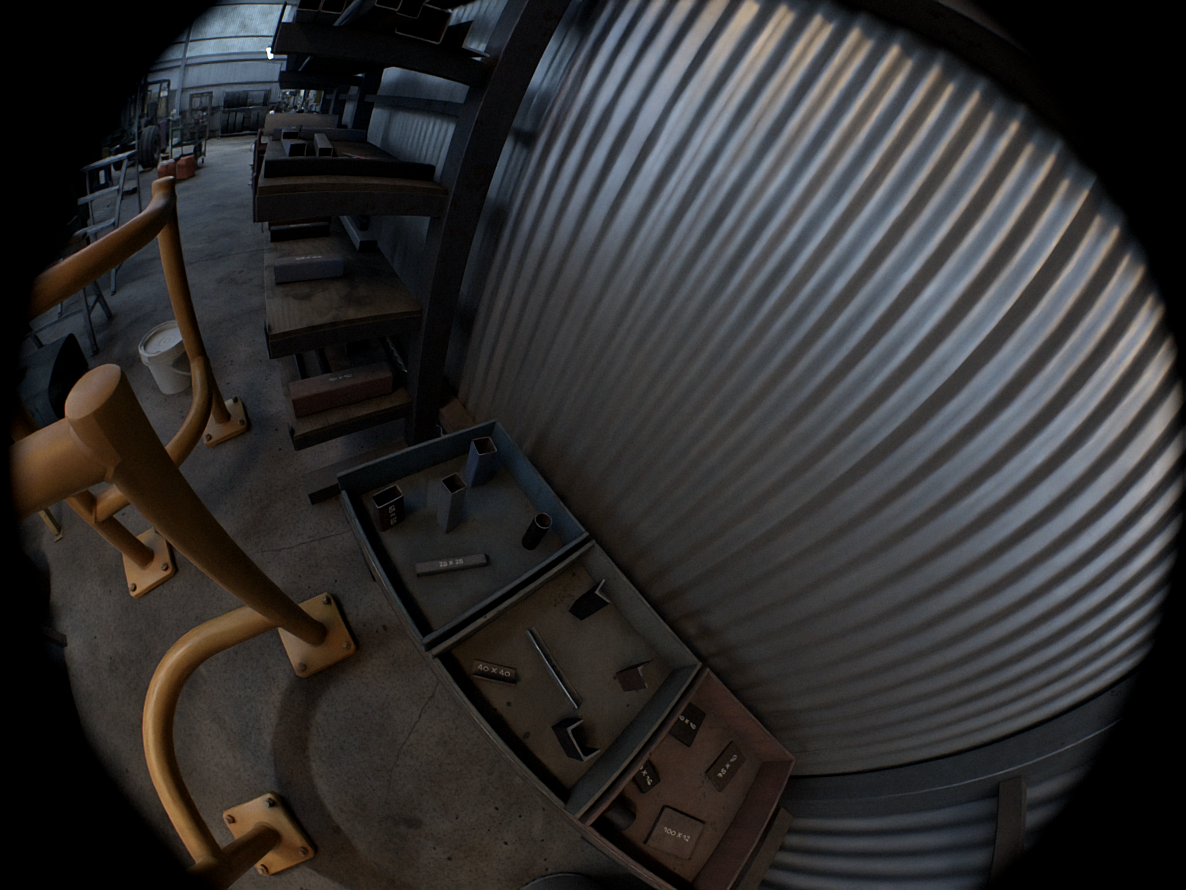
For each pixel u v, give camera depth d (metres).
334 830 0.423
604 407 0.833
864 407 0.460
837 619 0.586
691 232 0.557
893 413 0.431
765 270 0.503
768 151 0.400
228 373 1.113
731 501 0.690
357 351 1.138
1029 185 0.144
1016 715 0.269
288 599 0.560
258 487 0.953
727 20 0.297
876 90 0.238
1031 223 0.172
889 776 0.486
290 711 0.600
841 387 0.486
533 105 0.631
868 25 0.169
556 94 0.581
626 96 0.496
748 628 0.754
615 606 0.811
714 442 0.675
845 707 0.606
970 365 0.318
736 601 0.761
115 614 0.340
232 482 0.895
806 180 0.385
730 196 0.484
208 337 1.131
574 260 0.747
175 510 0.213
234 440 0.983
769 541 0.658
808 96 0.309
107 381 0.104
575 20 0.445
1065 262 0.151
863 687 0.560
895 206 0.314
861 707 0.569
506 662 0.615
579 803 0.412
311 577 0.896
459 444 0.848
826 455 0.536
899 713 0.497
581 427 0.929
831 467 0.530
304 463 1.120
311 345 0.683
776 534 0.640
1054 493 0.240
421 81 0.884
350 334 0.756
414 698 0.830
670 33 0.374
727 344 0.589
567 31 0.484
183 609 0.549
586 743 0.559
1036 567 0.275
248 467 0.967
